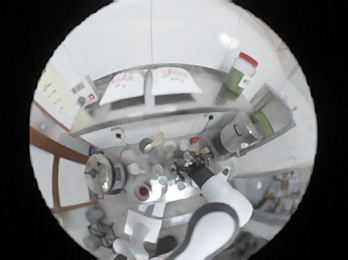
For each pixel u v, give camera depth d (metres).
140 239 0.248
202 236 0.055
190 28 0.108
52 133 0.353
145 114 0.148
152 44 0.150
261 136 0.320
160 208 1.076
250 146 0.583
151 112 0.148
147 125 0.560
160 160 0.720
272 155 0.516
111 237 0.508
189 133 0.852
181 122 0.624
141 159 0.707
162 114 0.160
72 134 0.113
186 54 0.200
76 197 0.463
